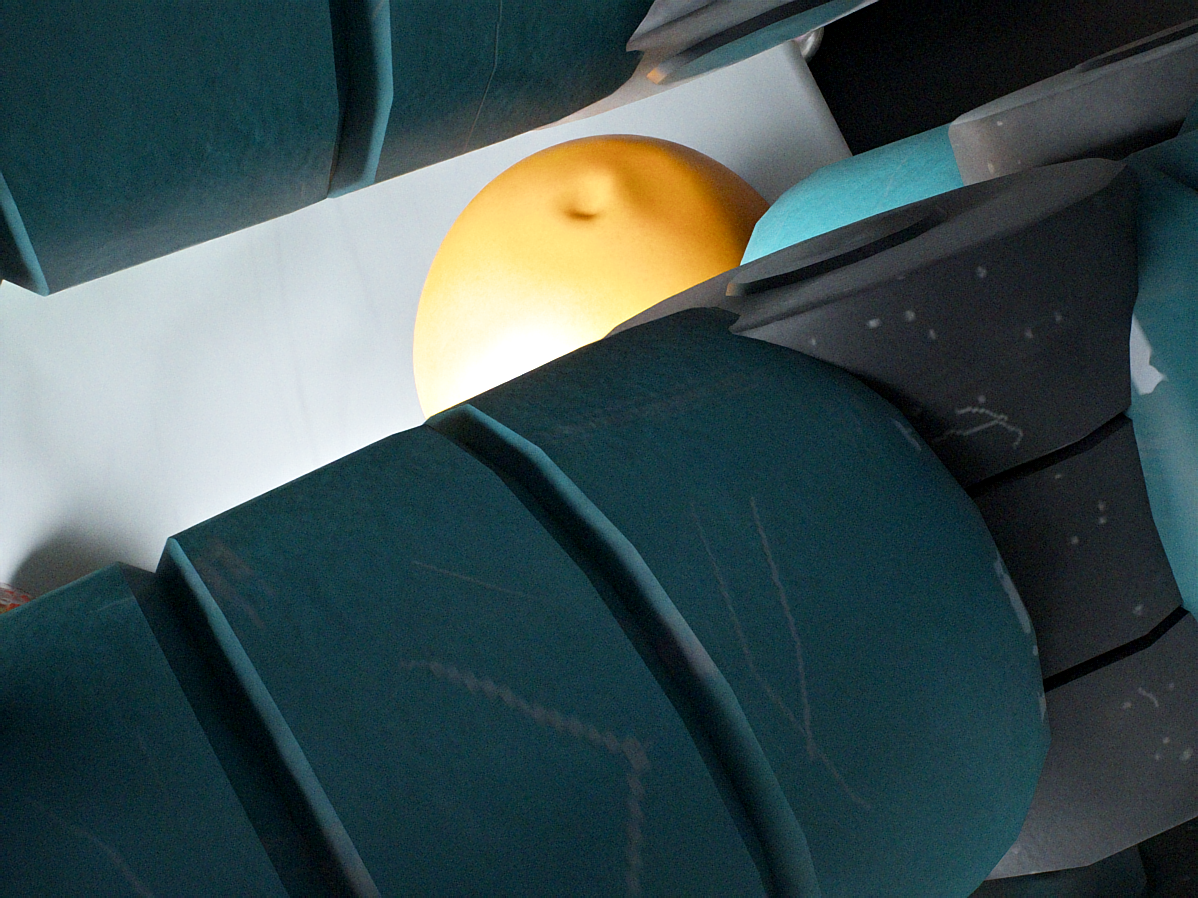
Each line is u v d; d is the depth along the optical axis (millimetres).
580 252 109
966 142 71
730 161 164
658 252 108
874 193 84
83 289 215
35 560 198
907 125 1007
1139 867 54
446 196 184
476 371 113
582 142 120
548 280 109
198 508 186
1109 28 957
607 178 113
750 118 165
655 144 118
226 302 198
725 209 113
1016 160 66
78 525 196
